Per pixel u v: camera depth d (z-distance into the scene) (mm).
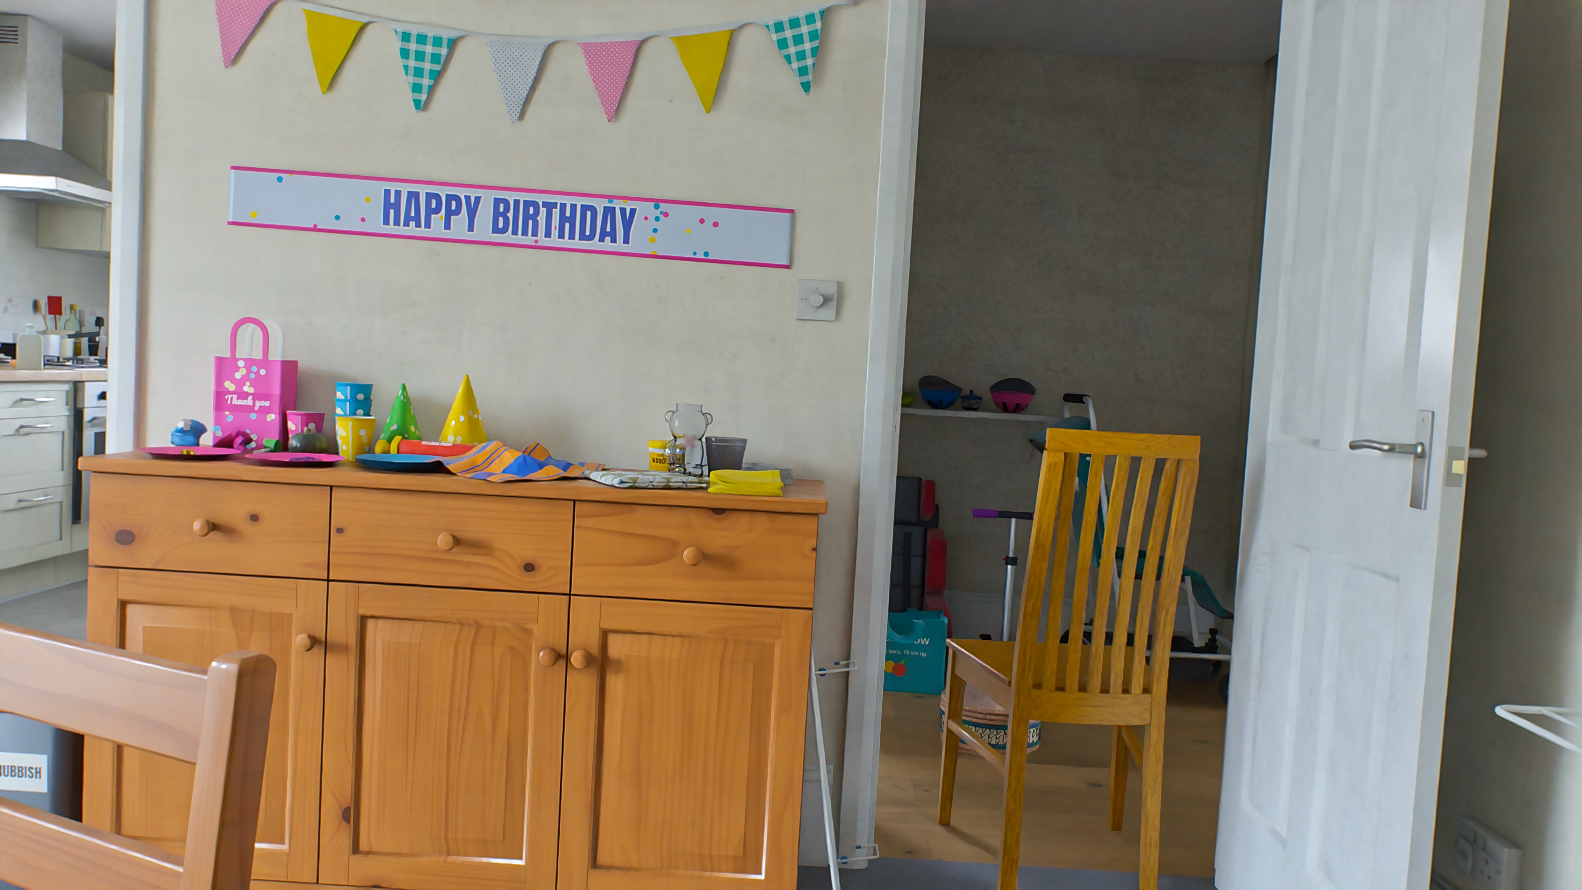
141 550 2207
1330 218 2250
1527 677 1981
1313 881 2148
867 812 2633
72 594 4958
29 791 2236
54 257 5758
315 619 2209
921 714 3890
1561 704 1890
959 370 4895
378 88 2572
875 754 2677
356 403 2489
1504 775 2028
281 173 2578
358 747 2228
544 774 2218
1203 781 3373
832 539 2610
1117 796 2936
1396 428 1952
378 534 2198
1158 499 2449
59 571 5097
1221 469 4899
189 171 2589
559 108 2567
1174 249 4852
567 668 2223
